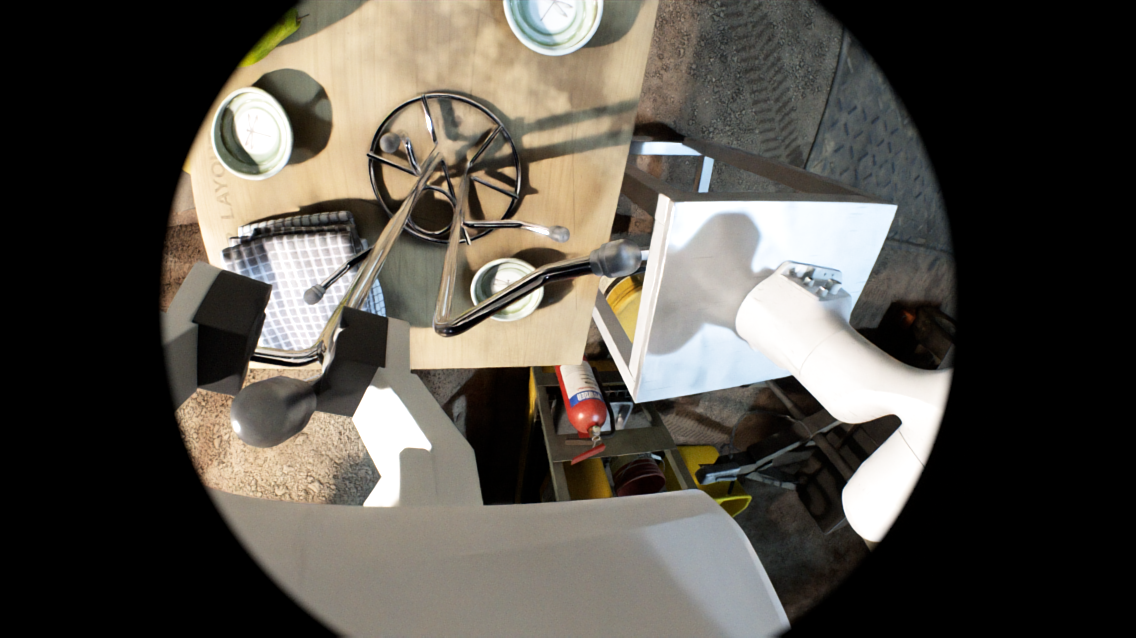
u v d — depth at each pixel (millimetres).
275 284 349
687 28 1008
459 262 446
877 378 375
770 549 2541
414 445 60
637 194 562
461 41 319
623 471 1947
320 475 789
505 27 320
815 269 555
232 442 774
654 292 535
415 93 336
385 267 430
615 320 824
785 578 2390
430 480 52
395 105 338
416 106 343
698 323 578
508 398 1732
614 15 330
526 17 311
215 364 52
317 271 353
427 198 396
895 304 2006
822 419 1631
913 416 324
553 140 389
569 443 1034
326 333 93
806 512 2737
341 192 372
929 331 1861
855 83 1178
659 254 507
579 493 1422
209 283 53
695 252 500
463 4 301
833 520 1743
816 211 502
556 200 427
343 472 823
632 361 659
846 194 599
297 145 335
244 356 54
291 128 308
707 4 974
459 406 1328
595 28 315
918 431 311
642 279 1092
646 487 2082
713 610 54
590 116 382
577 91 365
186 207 804
